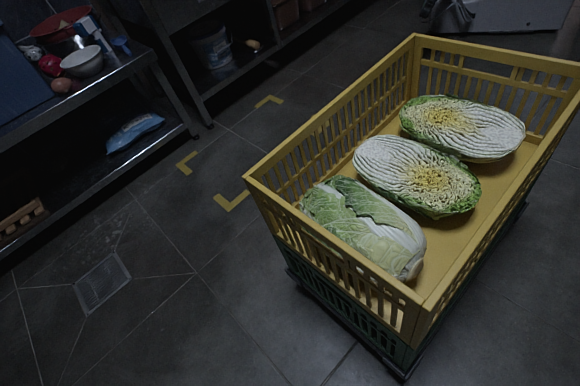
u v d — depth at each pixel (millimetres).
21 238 1323
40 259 1392
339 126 747
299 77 1872
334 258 524
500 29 1663
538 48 1548
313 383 859
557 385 743
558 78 1387
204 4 1396
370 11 2215
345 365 869
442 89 1514
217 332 1008
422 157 694
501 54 671
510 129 683
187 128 1625
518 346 808
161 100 2071
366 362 862
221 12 2166
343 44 2004
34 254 1421
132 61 1291
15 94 1148
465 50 720
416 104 809
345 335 918
